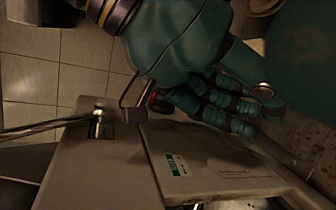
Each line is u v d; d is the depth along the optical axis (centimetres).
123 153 24.6
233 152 32.8
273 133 36.1
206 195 21.5
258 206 31.2
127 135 29.2
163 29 18.0
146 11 17.6
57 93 59.5
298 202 26.4
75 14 52.7
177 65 19.7
